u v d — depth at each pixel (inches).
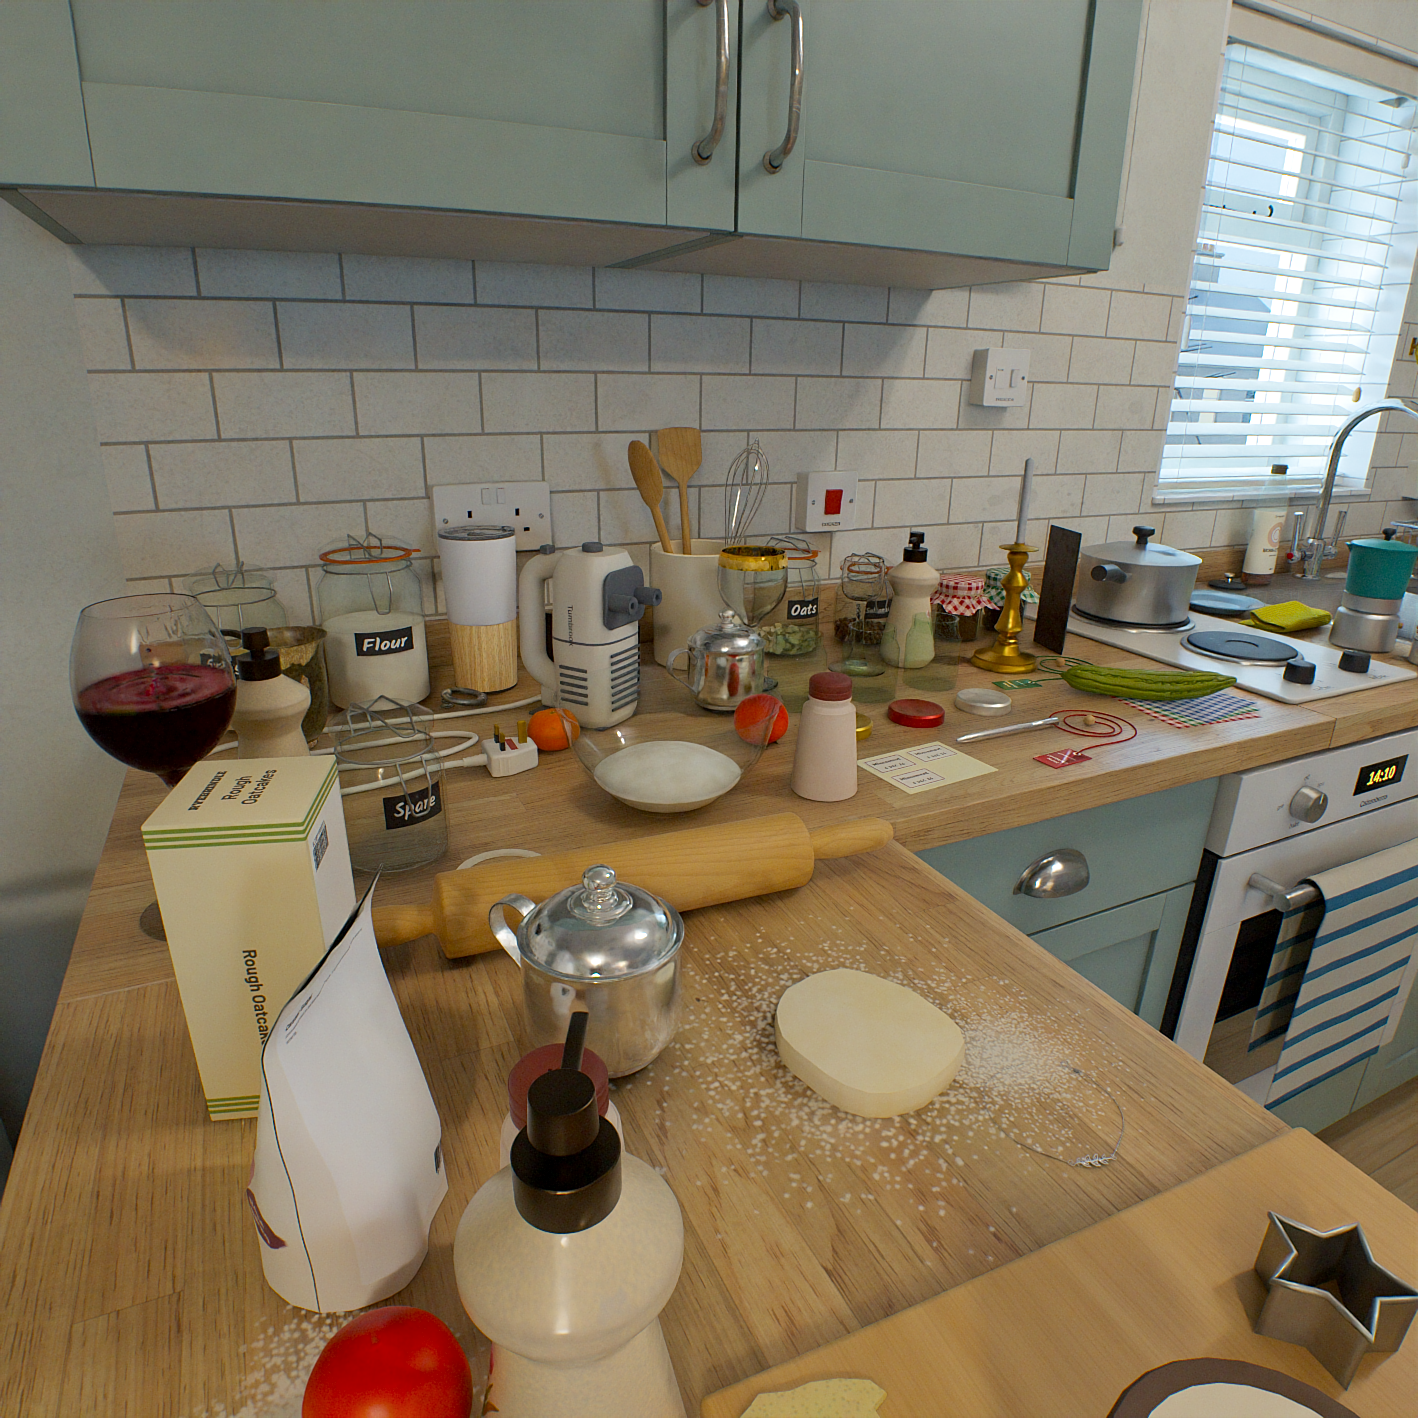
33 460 37.02
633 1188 10.47
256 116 26.32
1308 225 68.41
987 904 35.88
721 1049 20.29
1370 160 71.97
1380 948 44.57
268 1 25.73
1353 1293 13.51
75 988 21.73
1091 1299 13.97
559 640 37.65
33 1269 14.67
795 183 33.96
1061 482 61.54
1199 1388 9.07
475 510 44.24
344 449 42.09
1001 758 36.30
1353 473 77.25
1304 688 44.39
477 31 28.26
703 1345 13.89
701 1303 14.56
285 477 41.40
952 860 34.16
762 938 24.39
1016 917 36.94
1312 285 77.76
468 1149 17.48
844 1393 12.42
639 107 31.06
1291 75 63.65
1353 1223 13.79
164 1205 16.01
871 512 55.73
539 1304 9.36
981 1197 16.57
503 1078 19.32
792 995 21.03
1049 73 37.30
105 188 25.37
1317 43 60.00
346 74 27.17
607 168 31.00
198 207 28.19
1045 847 36.29
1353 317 75.25
